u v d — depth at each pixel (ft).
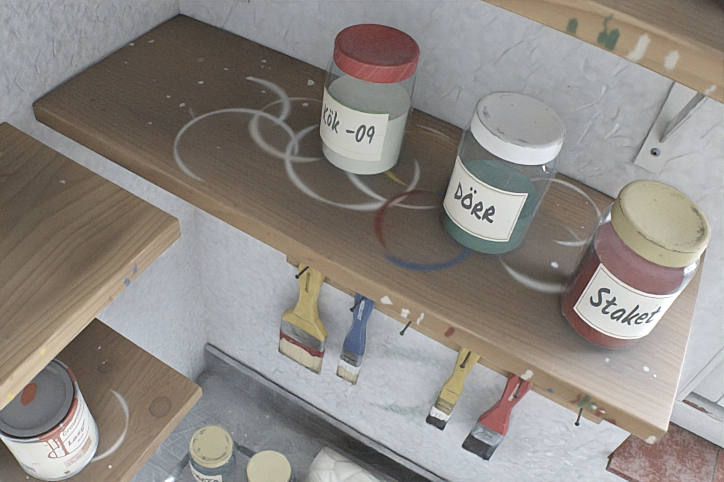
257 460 3.194
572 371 1.363
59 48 1.780
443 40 1.761
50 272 1.374
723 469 2.488
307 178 1.675
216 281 3.263
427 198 1.677
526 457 2.853
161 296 3.040
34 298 1.322
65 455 1.773
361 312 2.575
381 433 3.398
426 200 1.672
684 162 1.607
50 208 1.501
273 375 3.608
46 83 1.799
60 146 1.980
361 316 2.590
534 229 1.648
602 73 1.580
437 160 1.787
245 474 3.506
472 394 2.752
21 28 1.616
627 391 1.342
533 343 1.403
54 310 1.309
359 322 2.619
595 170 1.771
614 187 1.771
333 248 1.522
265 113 1.838
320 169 1.704
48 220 1.474
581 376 1.357
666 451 2.530
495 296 1.482
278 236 1.541
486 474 3.128
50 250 1.415
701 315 1.876
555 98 1.697
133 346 2.202
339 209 1.612
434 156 1.798
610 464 2.470
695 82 0.820
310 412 3.549
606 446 2.512
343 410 3.447
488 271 1.531
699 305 1.858
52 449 1.703
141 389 2.095
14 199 1.506
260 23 2.053
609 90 1.599
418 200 1.668
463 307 1.449
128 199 1.551
